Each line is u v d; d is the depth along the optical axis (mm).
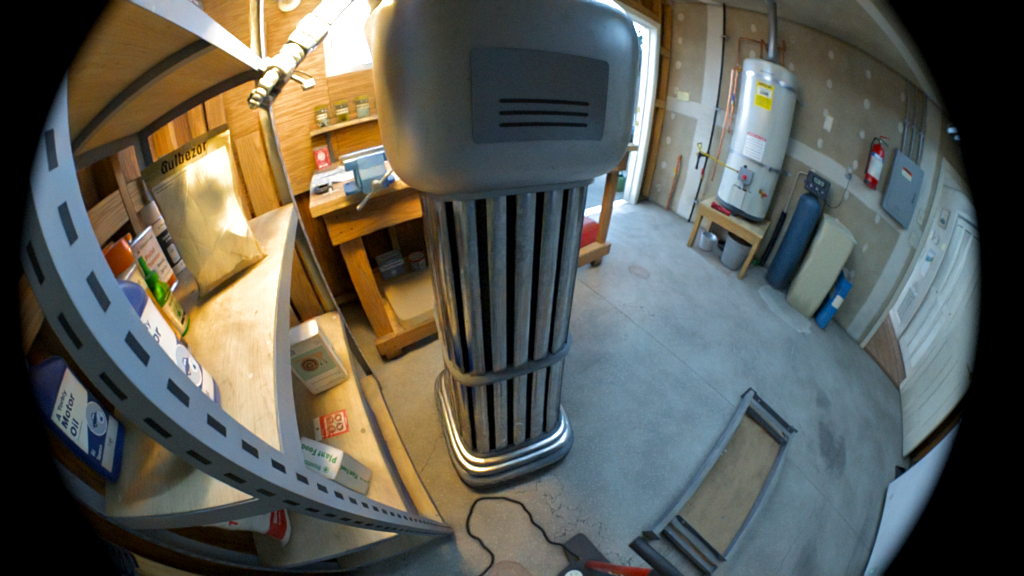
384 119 256
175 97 222
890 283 677
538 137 281
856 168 809
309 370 597
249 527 237
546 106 259
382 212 918
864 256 945
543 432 850
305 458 382
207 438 86
